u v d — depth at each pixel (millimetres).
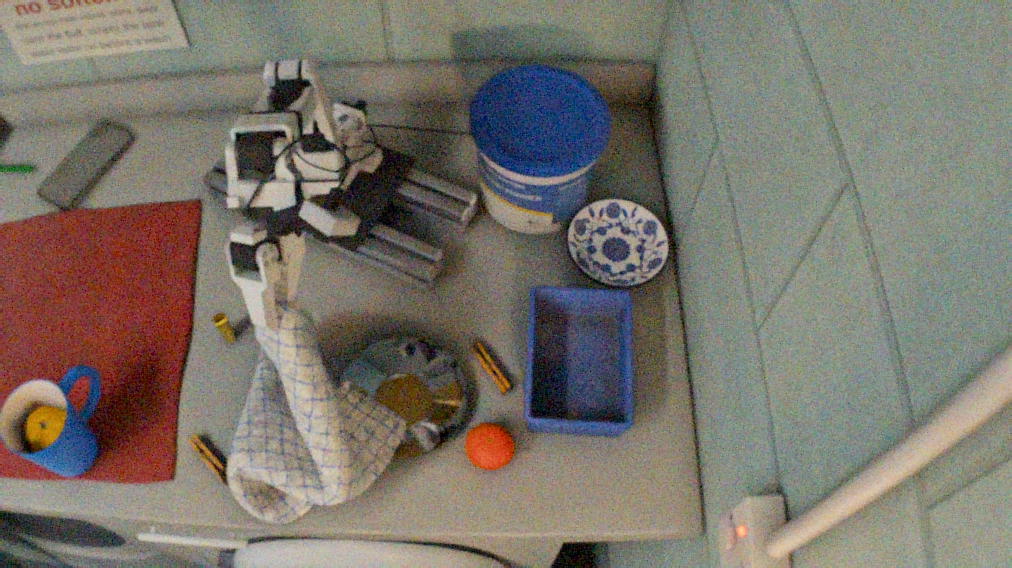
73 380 840
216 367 942
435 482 855
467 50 1056
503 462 837
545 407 884
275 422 827
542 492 840
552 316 939
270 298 691
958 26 318
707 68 797
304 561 1067
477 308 956
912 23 366
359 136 986
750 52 655
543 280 969
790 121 572
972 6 301
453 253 997
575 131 892
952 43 326
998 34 283
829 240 508
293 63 759
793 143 569
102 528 1464
